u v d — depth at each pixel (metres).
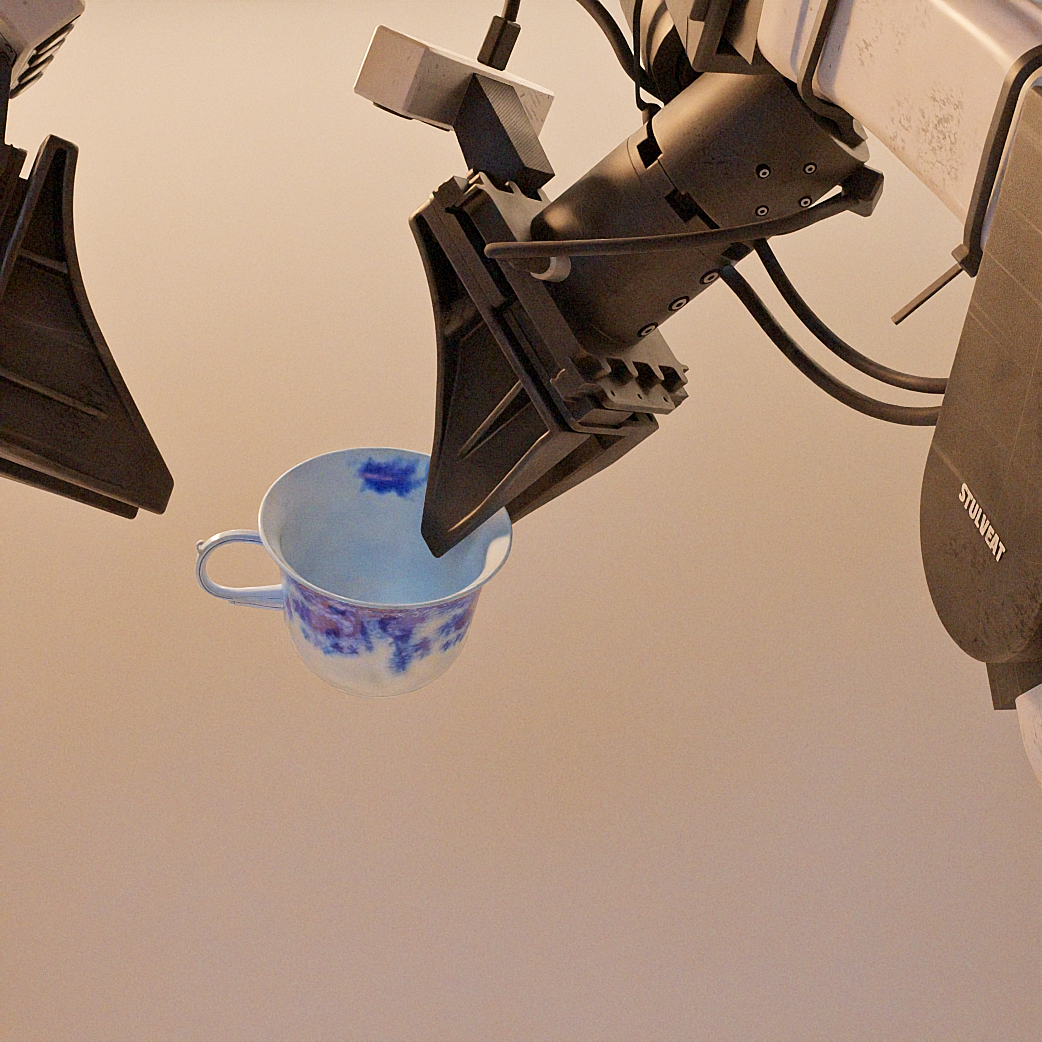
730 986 1.041
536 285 0.707
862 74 0.577
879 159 1.041
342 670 0.736
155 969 1.077
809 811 1.038
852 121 0.686
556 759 1.054
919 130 0.546
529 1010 1.053
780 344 0.693
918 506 1.035
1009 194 0.459
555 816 1.053
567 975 1.051
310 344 1.074
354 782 1.066
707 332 1.050
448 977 1.058
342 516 0.773
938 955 1.029
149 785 1.079
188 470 1.080
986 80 0.511
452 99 0.744
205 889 1.074
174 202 1.084
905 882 1.032
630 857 1.049
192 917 1.075
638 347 0.740
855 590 1.038
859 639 1.037
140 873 1.079
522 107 0.767
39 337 0.678
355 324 1.071
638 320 0.720
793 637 1.041
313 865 1.068
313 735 1.069
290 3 1.079
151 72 1.087
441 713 1.062
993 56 0.507
